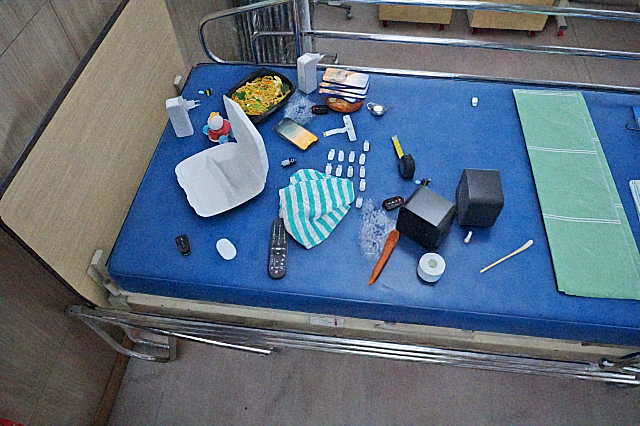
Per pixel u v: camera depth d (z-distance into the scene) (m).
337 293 1.157
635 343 1.142
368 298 1.148
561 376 1.236
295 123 1.483
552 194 1.302
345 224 1.273
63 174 1.112
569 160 1.375
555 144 1.413
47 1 1.163
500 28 2.884
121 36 1.312
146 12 1.442
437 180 1.350
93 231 1.262
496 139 1.442
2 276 1.099
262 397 1.706
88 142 1.203
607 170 1.353
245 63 1.740
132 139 1.432
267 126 1.497
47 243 1.074
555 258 1.182
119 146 1.359
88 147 1.205
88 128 1.197
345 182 1.325
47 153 1.048
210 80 1.632
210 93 1.589
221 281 1.179
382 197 1.321
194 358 1.794
